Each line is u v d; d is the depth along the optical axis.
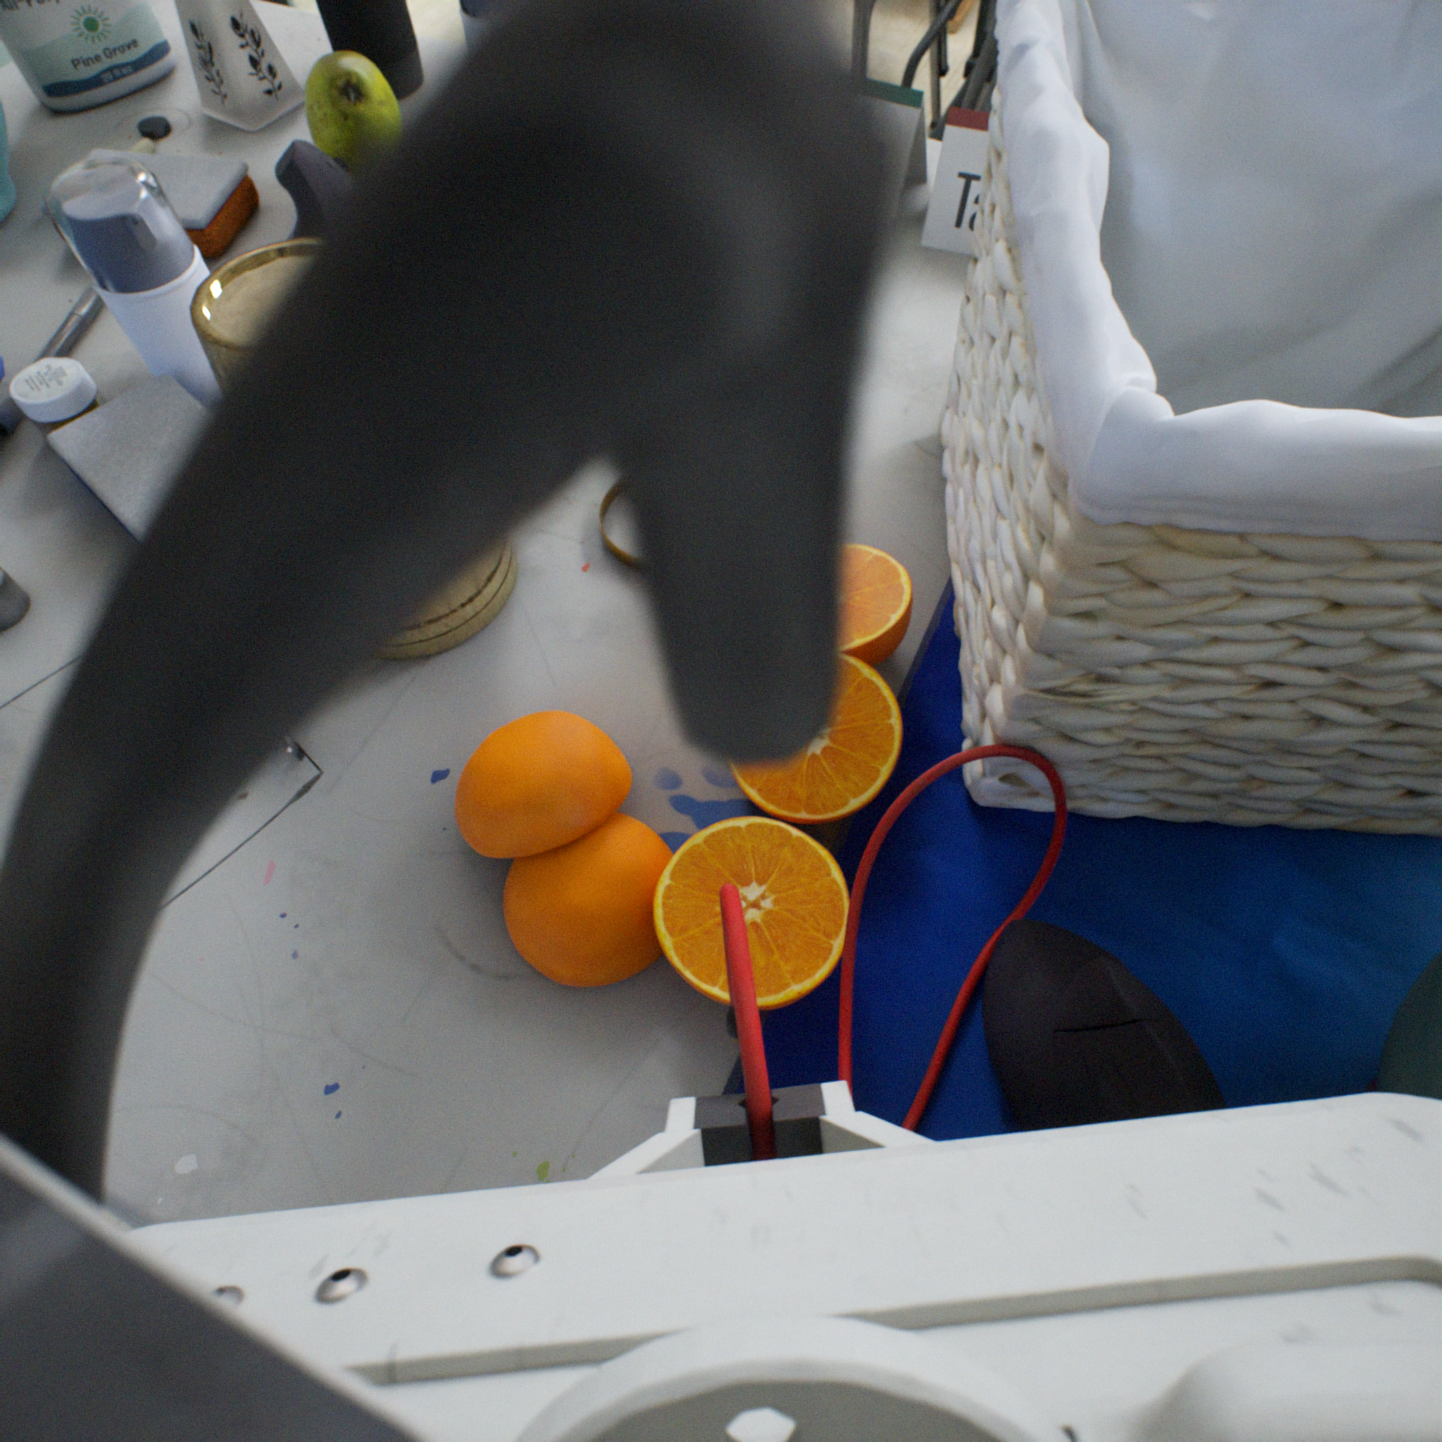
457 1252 0.124
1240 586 0.271
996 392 0.374
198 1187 0.342
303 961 0.384
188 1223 0.141
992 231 0.393
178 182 0.629
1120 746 0.353
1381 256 0.424
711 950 0.349
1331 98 0.379
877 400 0.543
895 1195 0.126
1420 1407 0.071
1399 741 0.329
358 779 0.427
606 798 0.375
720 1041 0.363
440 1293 0.116
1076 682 0.319
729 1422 0.077
